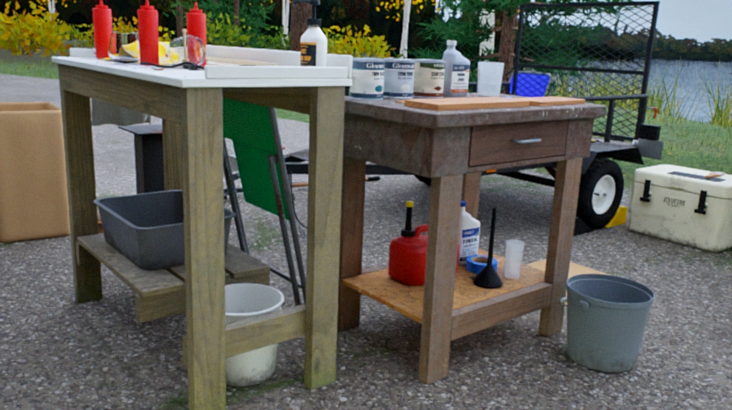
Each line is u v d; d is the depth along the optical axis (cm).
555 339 232.7
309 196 180.2
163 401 183.5
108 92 190.6
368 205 411.0
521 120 194.4
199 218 157.5
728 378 210.5
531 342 229.0
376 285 221.4
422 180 471.2
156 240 206.6
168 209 252.1
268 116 213.4
